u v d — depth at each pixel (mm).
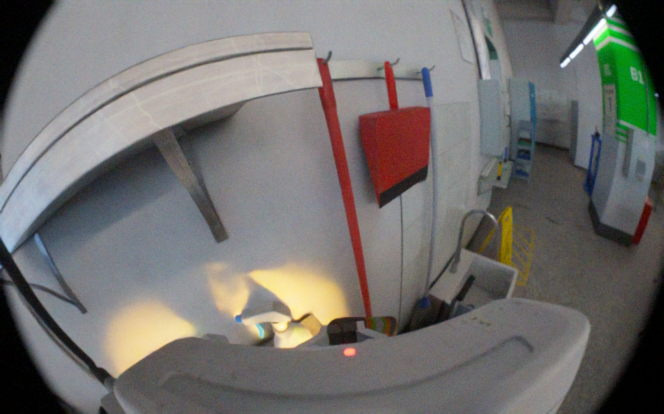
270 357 69
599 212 812
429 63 580
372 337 94
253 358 67
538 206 1710
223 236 319
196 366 52
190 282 293
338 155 367
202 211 258
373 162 422
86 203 148
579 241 946
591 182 1317
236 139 300
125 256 207
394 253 681
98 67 105
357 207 507
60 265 96
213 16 202
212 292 324
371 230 565
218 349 72
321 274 488
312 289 482
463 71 798
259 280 385
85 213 147
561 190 1754
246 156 318
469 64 856
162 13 143
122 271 203
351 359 65
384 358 61
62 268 100
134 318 215
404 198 622
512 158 3010
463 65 793
